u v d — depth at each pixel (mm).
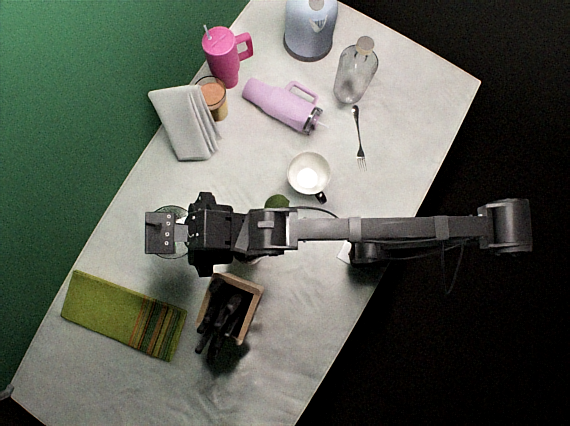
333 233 634
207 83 1103
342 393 1789
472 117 1996
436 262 1883
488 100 1860
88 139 893
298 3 1022
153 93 999
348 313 1126
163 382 1091
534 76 1530
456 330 1835
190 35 1059
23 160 717
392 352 1819
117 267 1139
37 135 720
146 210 1165
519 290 1865
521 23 1330
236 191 1176
